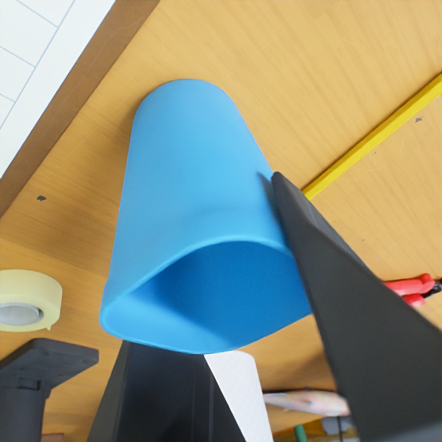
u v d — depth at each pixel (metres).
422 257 0.320
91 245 0.242
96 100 0.165
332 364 0.070
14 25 0.134
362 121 0.197
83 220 0.223
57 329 0.323
